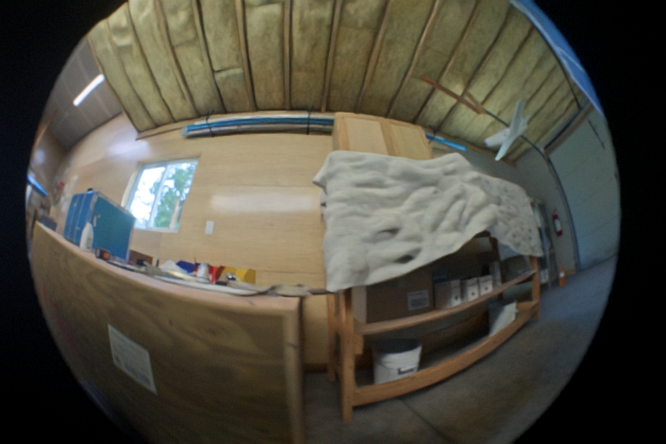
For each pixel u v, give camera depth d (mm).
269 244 1377
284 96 1748
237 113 1848
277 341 208
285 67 1384
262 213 1464
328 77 1516
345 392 524
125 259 698
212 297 254
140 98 1210
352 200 788
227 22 832
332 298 1144
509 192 1039
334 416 507
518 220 908
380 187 854
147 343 159
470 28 671
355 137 1432
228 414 139
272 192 1544
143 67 856
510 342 639
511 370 351
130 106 1211
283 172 1629
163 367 149
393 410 490
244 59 1229
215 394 153
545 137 1391
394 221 728
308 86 1643
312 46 1182
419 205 794
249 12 794
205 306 212
